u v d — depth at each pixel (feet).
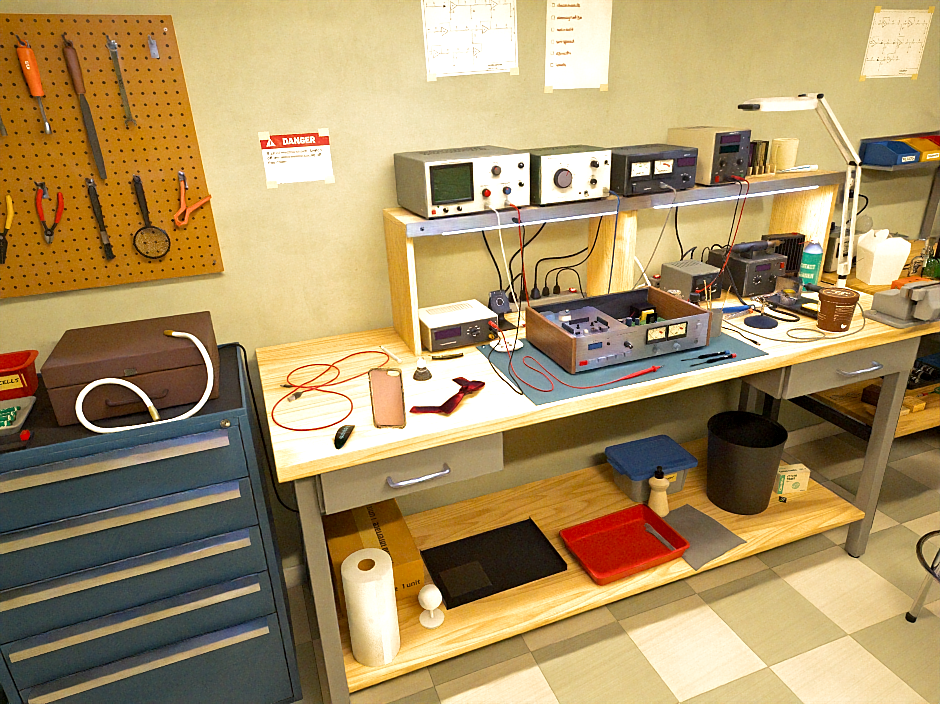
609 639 6.428
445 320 5.846
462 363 5.596
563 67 6.273
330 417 4.777
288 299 6.116
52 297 5.410
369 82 5.692
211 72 5.242
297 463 4.218
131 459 4.481
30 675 4.907
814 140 7.699
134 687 5.266
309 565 4.730
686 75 6.786
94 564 4.774
